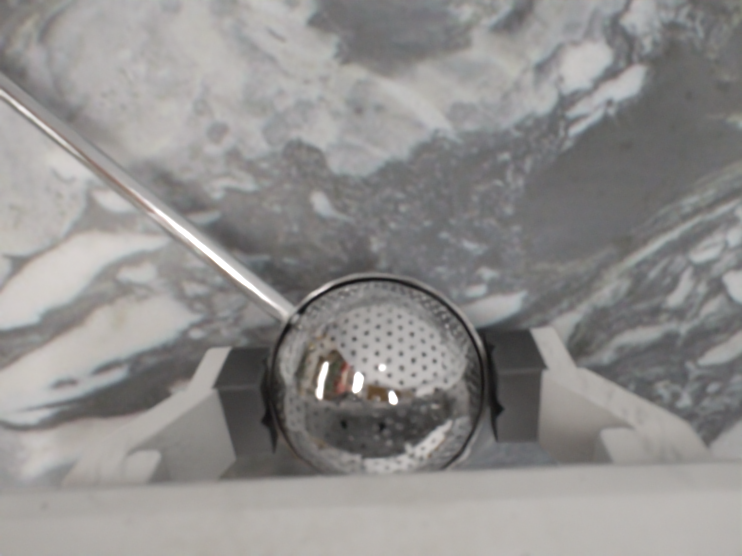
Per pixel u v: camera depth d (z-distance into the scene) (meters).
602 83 0.121
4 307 0.125
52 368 0.127
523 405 0.101
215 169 0.122
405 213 0.124
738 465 0.063
